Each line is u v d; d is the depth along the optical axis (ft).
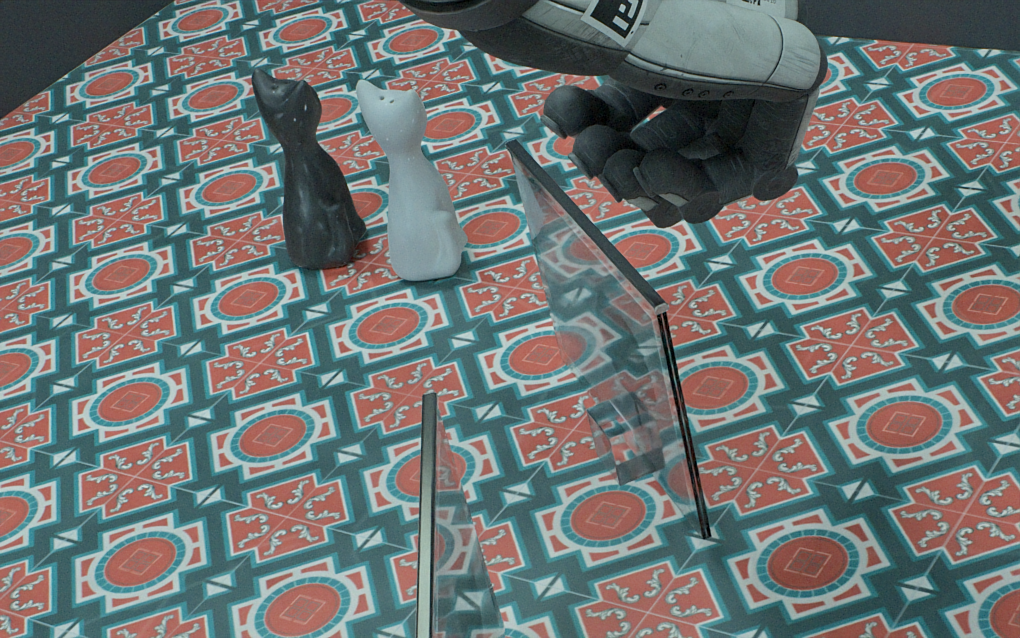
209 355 3.360
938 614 2.501
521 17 1.929
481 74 4.075
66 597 2.877
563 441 2.961
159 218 3.816
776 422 2.899
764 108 2.232
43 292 3.659
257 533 2.917
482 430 3.025
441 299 3.367
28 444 3.238
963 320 3.022
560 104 2.370
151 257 3.691
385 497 2.930
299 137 3.393
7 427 3.293
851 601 2.551
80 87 4.419
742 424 2.911
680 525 2.745
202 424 3.188
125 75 4.426
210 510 2.988
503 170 3.710
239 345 3.369
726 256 3.306
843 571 2.602
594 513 2.804
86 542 2.980
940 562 2.580
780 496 2.755
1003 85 3.611
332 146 3.931
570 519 2.803
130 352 3.419
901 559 2.600
